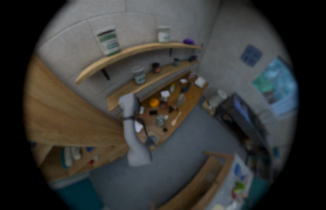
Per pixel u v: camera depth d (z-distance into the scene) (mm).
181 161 1034
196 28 443
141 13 149
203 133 1365
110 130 413
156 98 876
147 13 162
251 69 425
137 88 454
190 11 215
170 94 919
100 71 270
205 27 483
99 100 380
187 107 800
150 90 836
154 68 519
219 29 477
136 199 446
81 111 202
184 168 931
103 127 346
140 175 839
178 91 957
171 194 565
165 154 1145
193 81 1131
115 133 457
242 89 798
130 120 175
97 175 594
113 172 772
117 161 958
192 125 1509
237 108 793
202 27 463
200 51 1004
